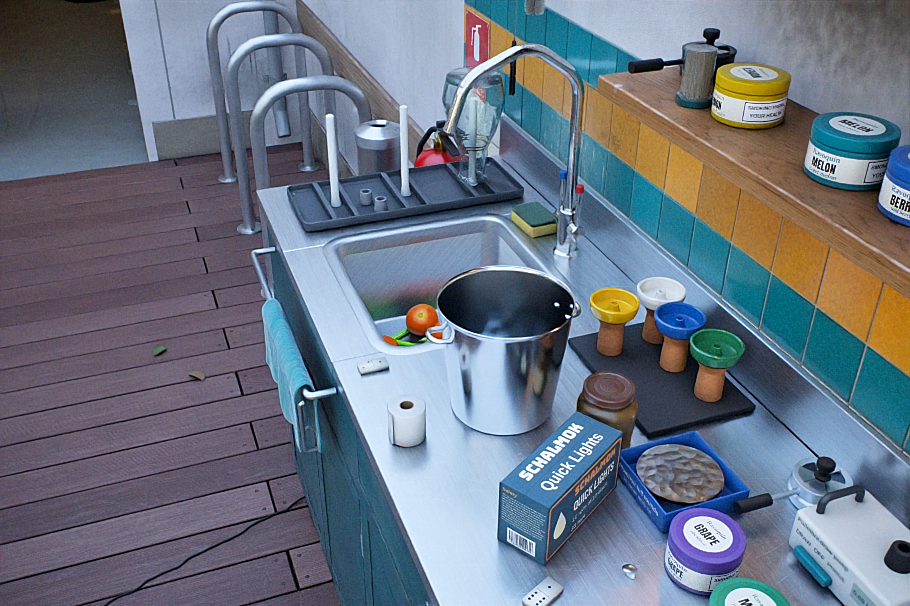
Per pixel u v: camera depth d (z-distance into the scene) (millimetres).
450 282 1356
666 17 1500
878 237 900
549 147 2000
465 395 1321
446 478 1268
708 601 1089
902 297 1125
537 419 1344
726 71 1154
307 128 4278
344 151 3978
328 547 2097
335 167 1935
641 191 1667
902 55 1064
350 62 3491
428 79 2715
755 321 1415
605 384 1275
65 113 5009
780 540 1173
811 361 1308
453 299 1373
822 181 1002
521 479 1122
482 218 1949
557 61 1586
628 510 1217
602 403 1244
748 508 1173
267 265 3333
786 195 987
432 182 2090
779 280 1344
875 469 1203
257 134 3061
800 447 1326
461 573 1124
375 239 1880
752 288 1407
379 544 1459
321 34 3883
